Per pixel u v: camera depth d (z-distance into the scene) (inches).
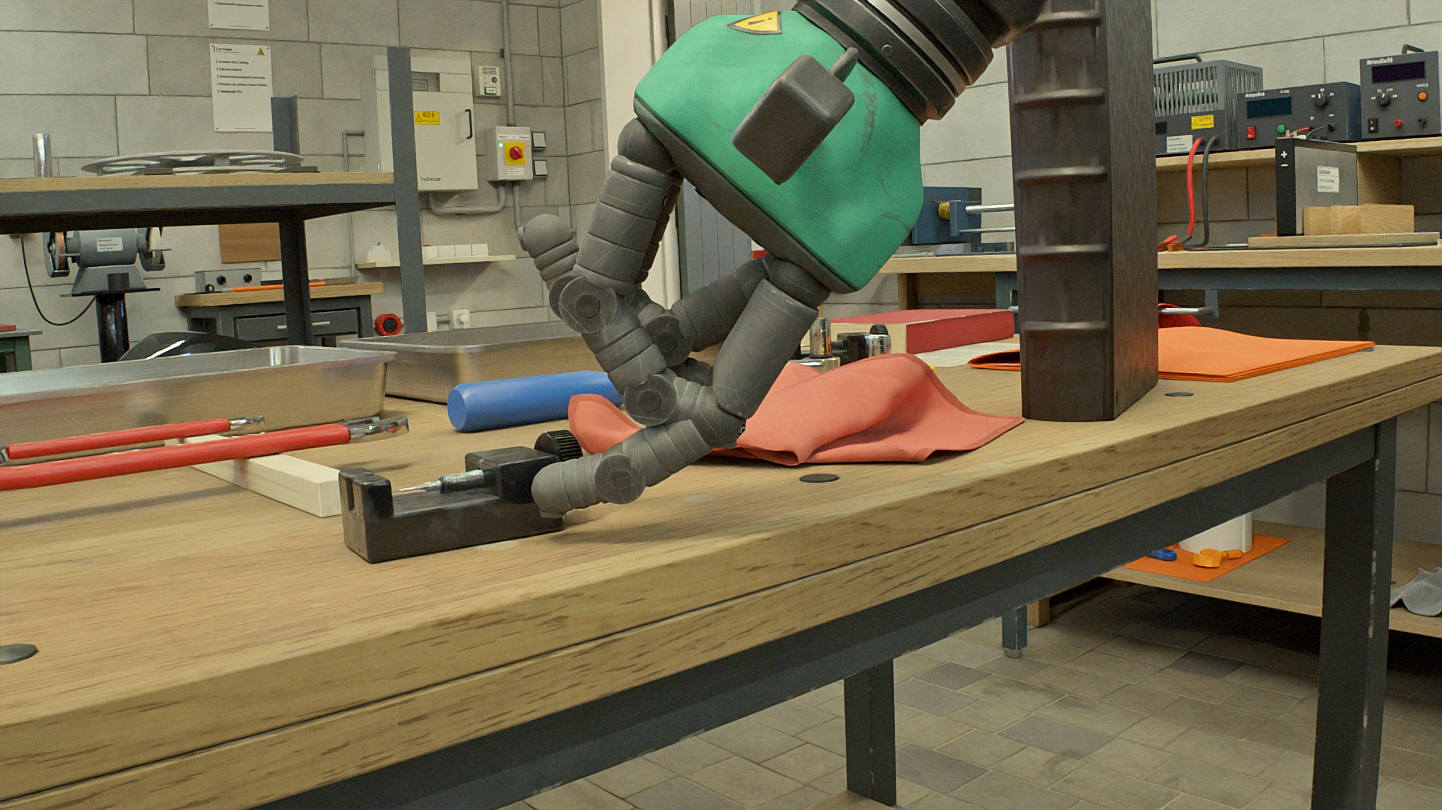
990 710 86.61
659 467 14.03
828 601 15.30
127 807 9.65
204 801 10.10
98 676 10.04
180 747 9.95
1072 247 21.66
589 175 180.34
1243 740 78.05
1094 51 21.19
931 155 129.99
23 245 131.28
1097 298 21.73
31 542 15.61
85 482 20.46
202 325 146.44
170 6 143.06
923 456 18.46
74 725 9.34
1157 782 72.81
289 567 13.82
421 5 166.29
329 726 10.89
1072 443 19.81
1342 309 97.54
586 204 181.80
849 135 12.94
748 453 19.62
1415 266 69.54
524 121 178.87
